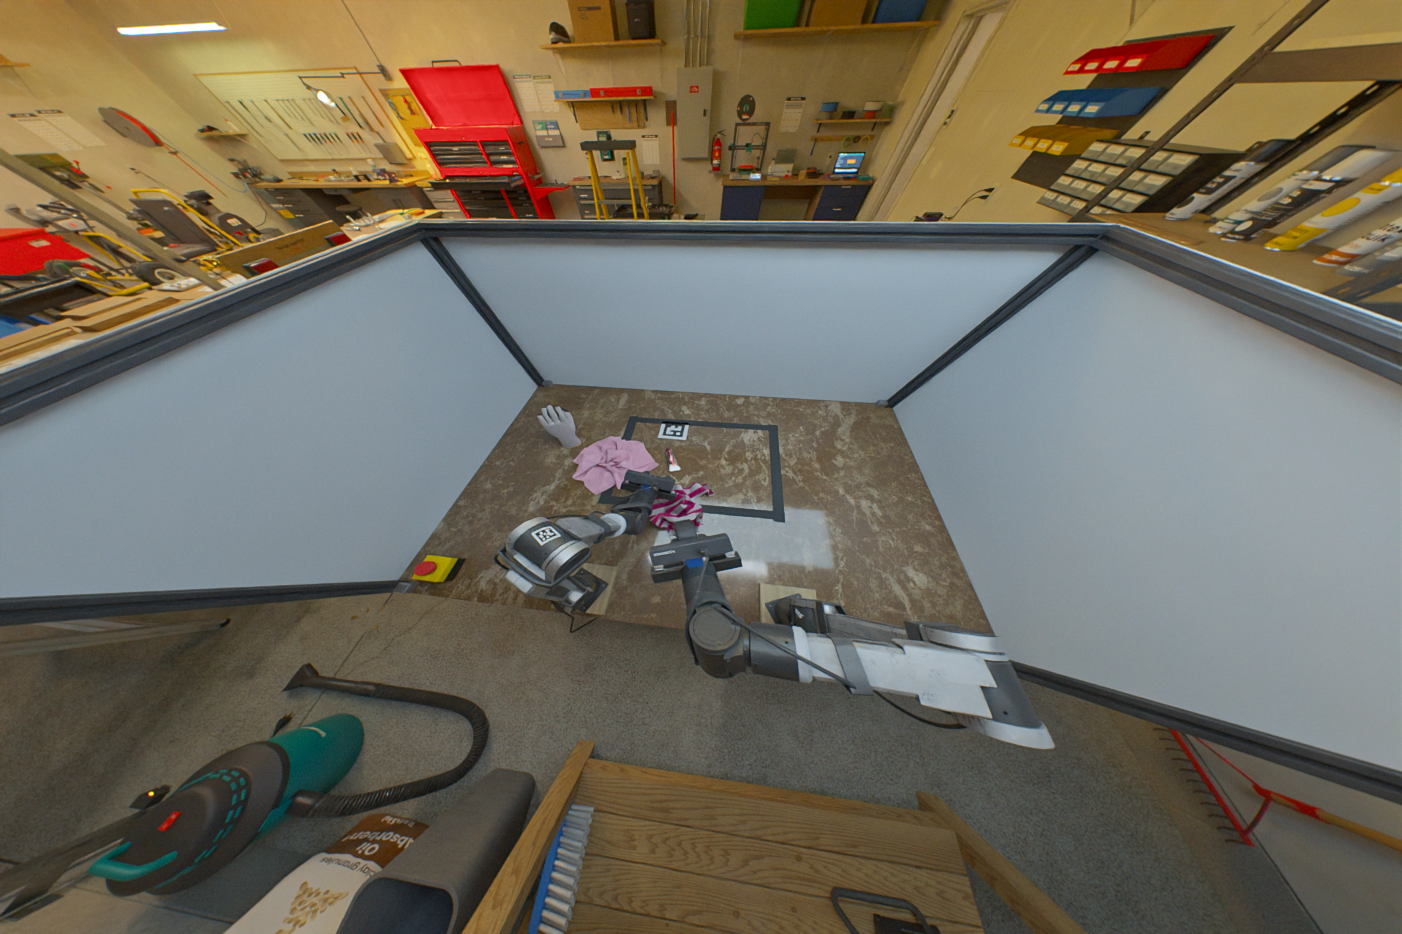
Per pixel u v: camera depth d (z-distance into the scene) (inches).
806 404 41.35
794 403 41.53
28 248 103.20
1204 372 15.29
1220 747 32.73
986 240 20.46
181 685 45.55
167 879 26.73
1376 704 10.60
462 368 31.02
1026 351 24.15
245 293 15.55
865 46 106.01
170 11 113.37
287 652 48.03
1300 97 32.67
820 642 11.16
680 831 32.01
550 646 47.81
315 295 19.03
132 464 13.67
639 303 29.64
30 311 72.94
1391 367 10.62
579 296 29.62
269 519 18.36
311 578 20.84
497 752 40.16
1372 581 10.92
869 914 28.56
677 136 130.15
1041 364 22.92
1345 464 11.65
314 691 44.75
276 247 63.40
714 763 39.08
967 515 27.32
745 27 98.61
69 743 41.61
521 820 34.87
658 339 34.10
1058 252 21.45
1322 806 27.38
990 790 37.09
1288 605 12.37
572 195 158.48
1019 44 67.23
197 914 28.72
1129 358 18.12
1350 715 10.98
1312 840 27.62
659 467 34.86
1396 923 24.18
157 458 14.28
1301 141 32.05
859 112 120.96
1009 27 70.35
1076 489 19.77
